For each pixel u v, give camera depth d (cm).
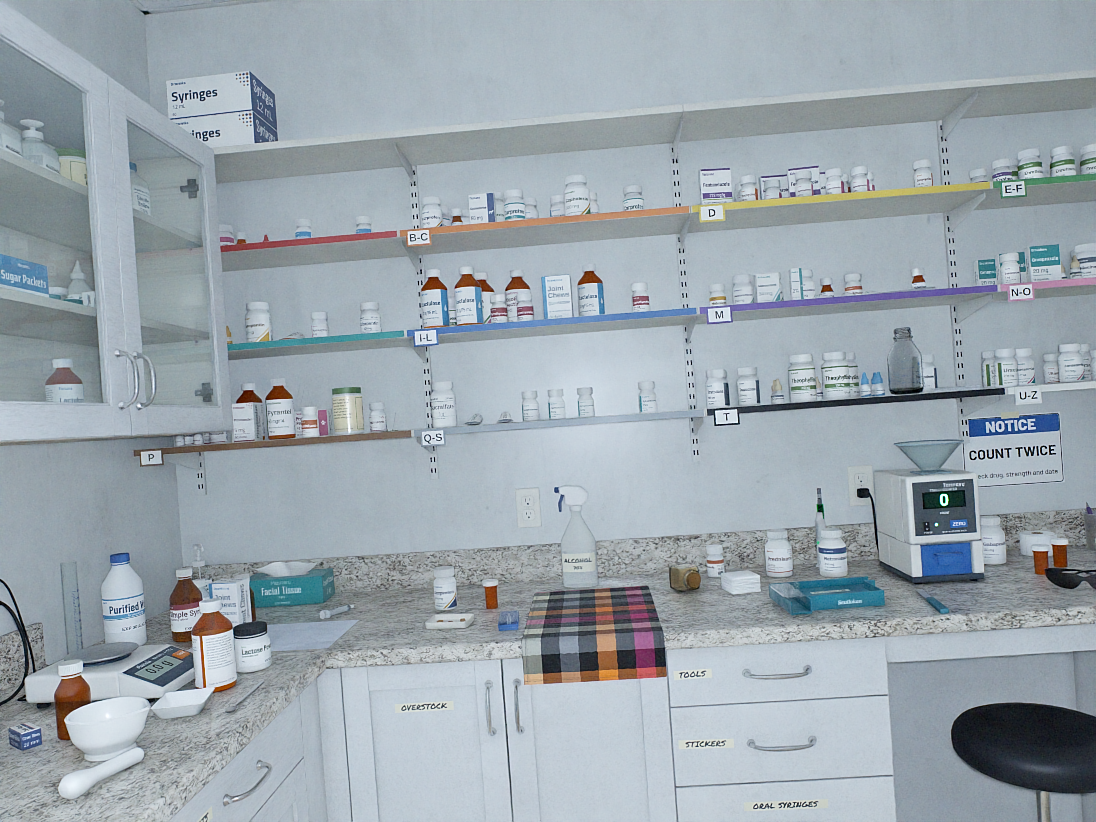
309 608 209.9
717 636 162.4
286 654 167.6
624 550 224.7
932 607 167.3
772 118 210.0
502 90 227.9
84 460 191.3
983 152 221.5
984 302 204.5
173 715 132.2
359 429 210.9
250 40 231.4
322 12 230.3
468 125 203.3
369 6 229.6
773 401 219.1
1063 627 166.3
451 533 229.6
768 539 208.9
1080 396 220.7
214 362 193.9
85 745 114.5
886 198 199.8
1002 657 219.7
